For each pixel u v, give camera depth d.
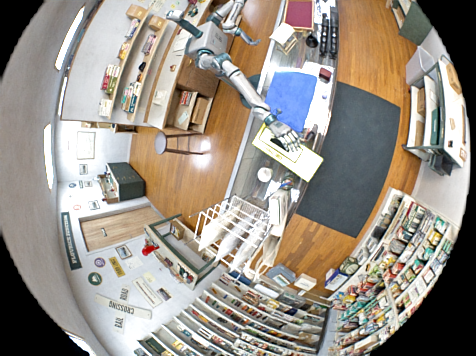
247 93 0.647
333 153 1.447
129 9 0.788
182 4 1.324
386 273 0.484
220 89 2.239
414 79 0.564
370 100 1.135
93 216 2.110
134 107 1.388
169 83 1.545
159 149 1.910
